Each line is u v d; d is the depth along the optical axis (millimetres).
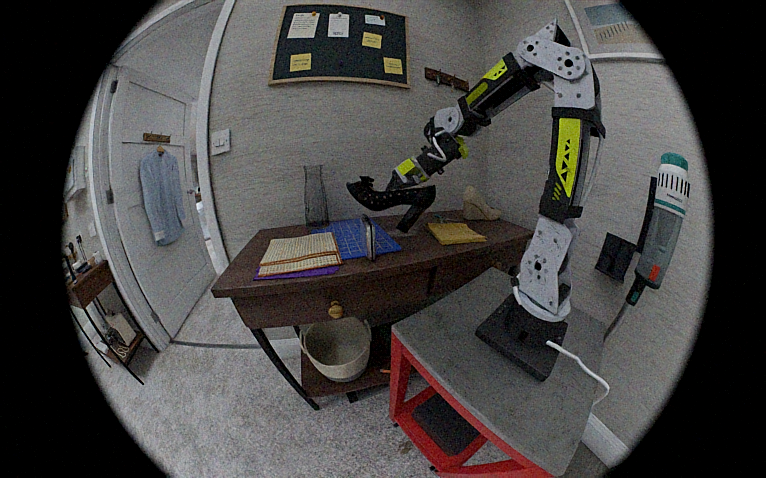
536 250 186
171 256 794
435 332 258
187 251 1023
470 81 654
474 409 132
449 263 431
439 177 778
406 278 398
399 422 422
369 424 521
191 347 620
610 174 281
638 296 148
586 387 90
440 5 432
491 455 297
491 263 499
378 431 489
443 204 834
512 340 204
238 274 297
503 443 89
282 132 506
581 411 65
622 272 241
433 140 362
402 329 267
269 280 292
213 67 276
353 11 369
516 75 152
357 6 357
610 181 287
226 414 365
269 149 510
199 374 486
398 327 272
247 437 308
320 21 356
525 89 180
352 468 310
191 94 989
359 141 614
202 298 1099
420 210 443
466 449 280
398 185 397
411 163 332
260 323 309
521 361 168
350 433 470
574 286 456
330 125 558
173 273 790
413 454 378
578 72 70
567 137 118
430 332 259
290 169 563
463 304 316
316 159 584
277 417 467
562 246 152
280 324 327
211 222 483
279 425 432
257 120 454
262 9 236
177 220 869
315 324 683
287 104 474
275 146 515
